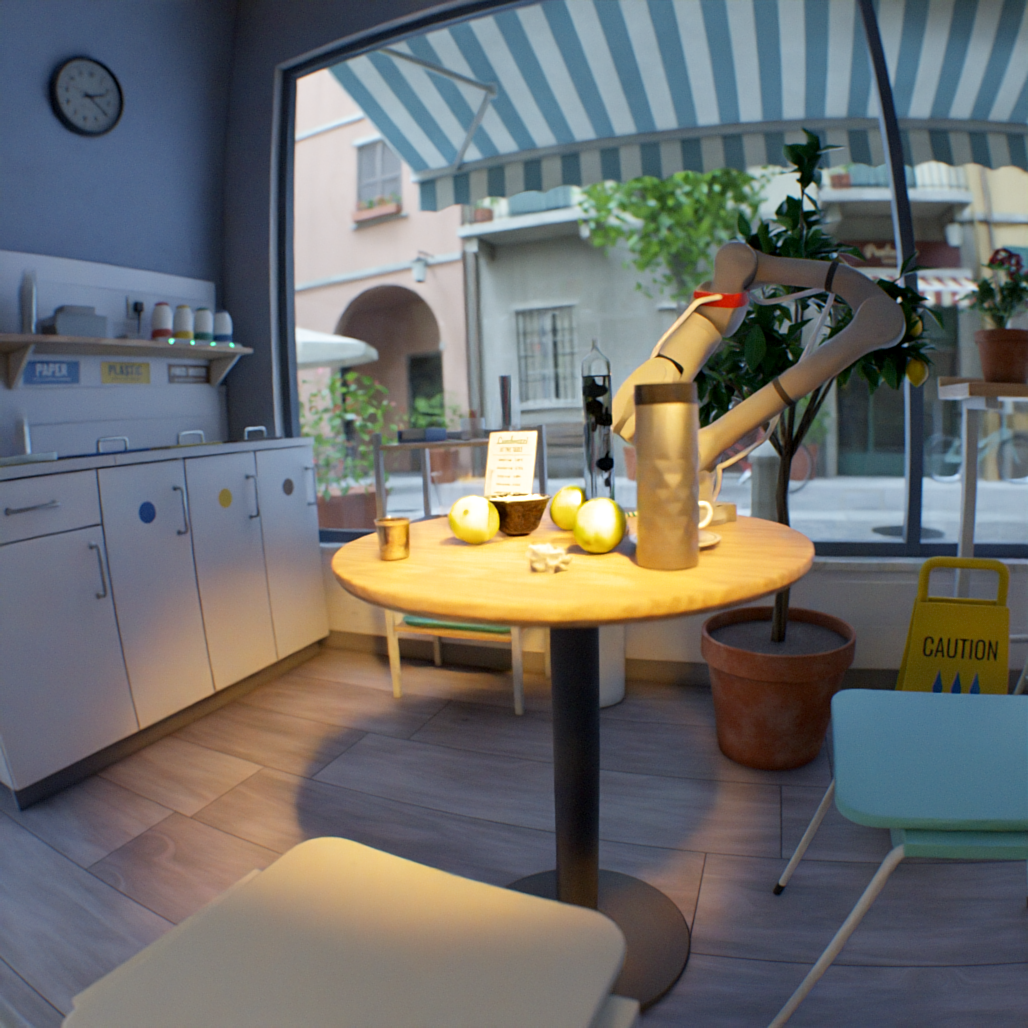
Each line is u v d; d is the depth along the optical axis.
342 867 0.595
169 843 1.252
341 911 0.526
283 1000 0.409
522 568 0.721
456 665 2.421
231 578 2.034
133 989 0.392
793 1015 0.764
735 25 2.354
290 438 2.426
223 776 1.577
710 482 0.950
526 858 1.256
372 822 1.397
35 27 1.486
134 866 1.149
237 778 1.572
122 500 1.613
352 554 0.841
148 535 1.704
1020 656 1.704
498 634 1.978
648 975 0.882
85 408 1.961
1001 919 0.840
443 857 1.265
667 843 1.272
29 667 1.312
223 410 2.666
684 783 1.510
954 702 0.841
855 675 1.923
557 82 2.868
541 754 1.714
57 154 1.723
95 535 1.526
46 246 1.758
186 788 1.500
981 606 1.173
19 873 1.044
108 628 1.560
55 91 1.616
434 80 2.906
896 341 0.753
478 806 1.465
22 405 1.716
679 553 0.668
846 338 0.780
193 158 2.341
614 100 2.973
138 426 2.196
